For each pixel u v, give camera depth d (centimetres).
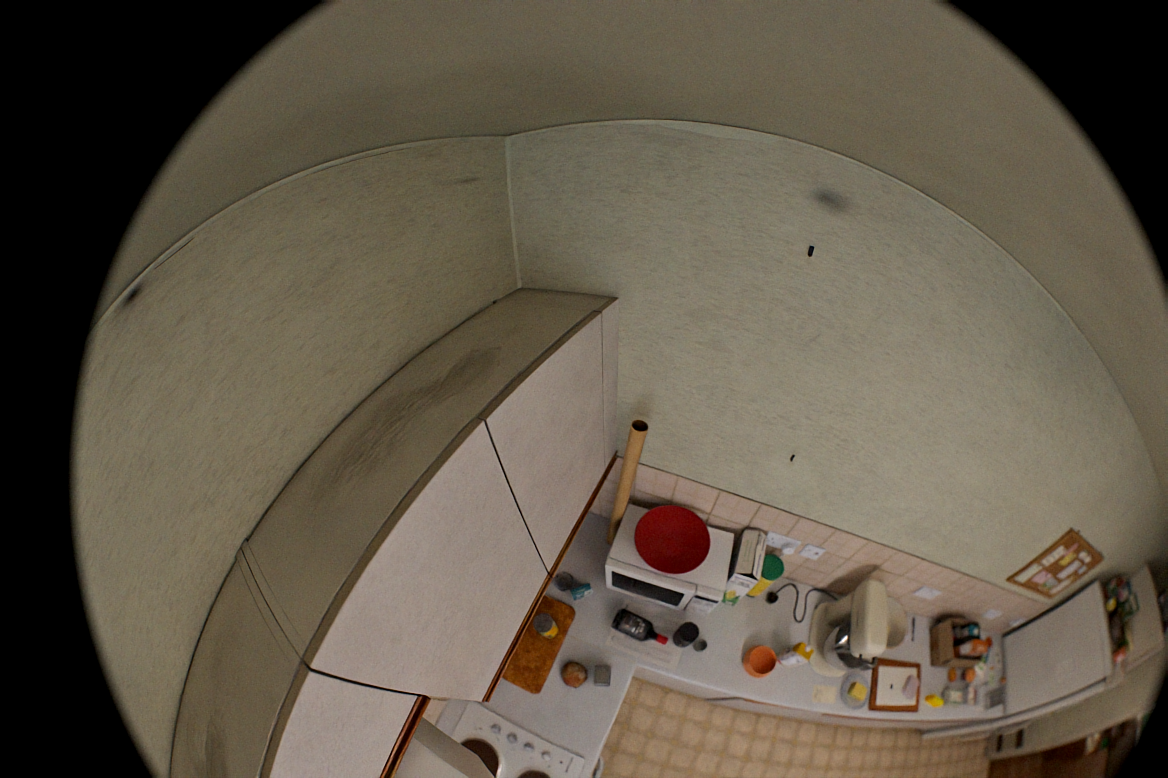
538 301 70.2
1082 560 41.5
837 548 108.6
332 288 30.6
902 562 99.1
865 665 102.9
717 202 47.8
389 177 28.2
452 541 42.2
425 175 34.3
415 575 35.5
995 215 13.8
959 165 10.0
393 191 30.8
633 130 39.7
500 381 47.5
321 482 33.1
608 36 8.3
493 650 63.2
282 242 17.8
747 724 163.5
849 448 77.8
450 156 35.9
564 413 66.4
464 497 42.7
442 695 45.2
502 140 43.6
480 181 46.6
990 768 82.8
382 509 31.6
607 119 37.1
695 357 77.7
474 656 55.2
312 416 35.7
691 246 57.0
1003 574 76.4
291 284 23.0
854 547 104.4
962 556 82.9
